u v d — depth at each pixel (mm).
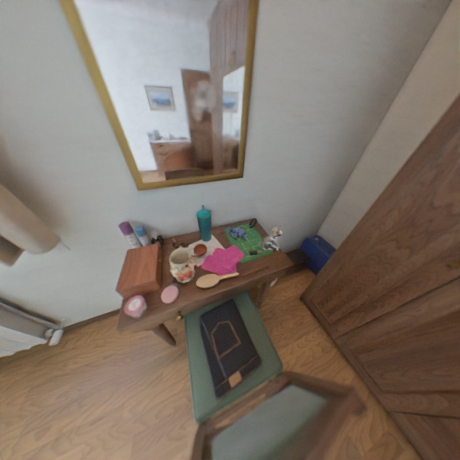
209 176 740
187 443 734
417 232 546
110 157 568
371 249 697
